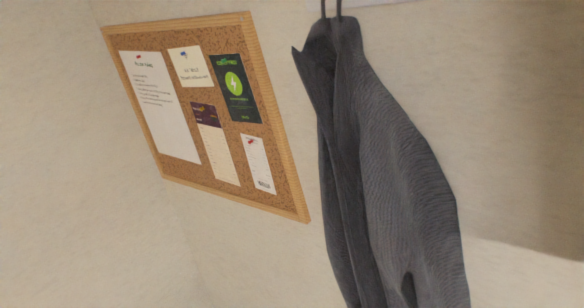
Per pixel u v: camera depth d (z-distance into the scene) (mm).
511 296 802
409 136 725
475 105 691
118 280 1512
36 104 1304
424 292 724
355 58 670
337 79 667
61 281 1400
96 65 1394
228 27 972
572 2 551
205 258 1615
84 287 1445
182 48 1119
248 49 950
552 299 749
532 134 653
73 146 1379
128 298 1541
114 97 1438
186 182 1414
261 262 1354
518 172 692
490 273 810
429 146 732
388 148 692
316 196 1043
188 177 1405
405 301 738
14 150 1282
